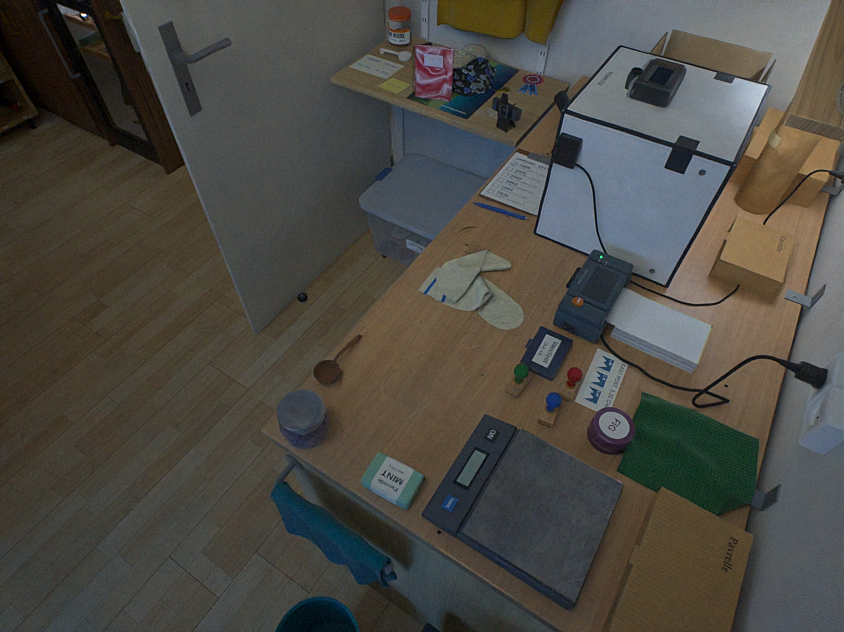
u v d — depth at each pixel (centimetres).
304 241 203.9
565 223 111.9
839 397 68.9
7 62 265.5
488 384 94.5
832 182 131.3
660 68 98.4
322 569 153.3
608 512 76.7
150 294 217.7
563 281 110.0
